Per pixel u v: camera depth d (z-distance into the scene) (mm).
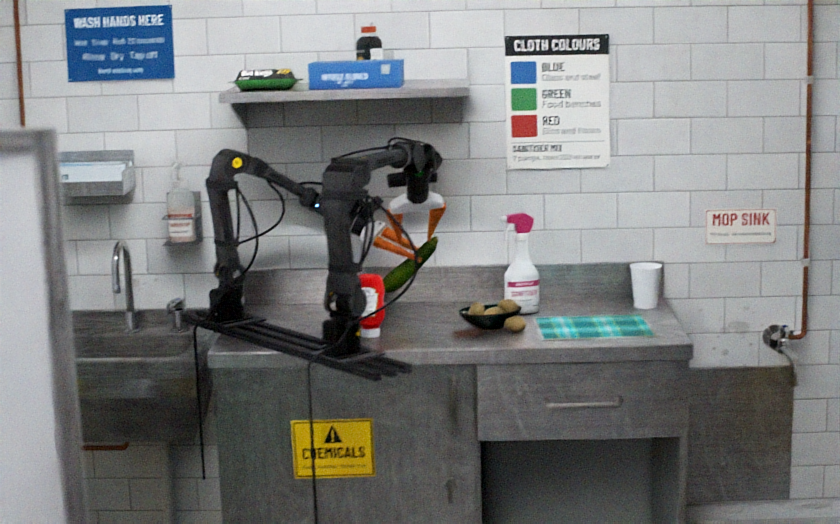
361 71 3513
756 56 3790
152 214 3912
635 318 3655
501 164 3863
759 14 3768
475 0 3780
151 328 3939
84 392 3616
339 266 3229
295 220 3905
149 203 3906
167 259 3935
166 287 3950
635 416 3448
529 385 3439
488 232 3899
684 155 3846
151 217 3913
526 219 3712
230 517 3523
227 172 3552
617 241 3895
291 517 3519
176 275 3943
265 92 3509
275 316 3795
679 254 3898
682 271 3907
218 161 3571
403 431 3469
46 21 3816
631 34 3787
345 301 3244
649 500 4020
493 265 3893
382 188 3883
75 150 3883
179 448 4040
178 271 3941
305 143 3864
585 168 3859
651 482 4009
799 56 3787
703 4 3767
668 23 3779
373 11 3792
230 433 3480
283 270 3909
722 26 3777
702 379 3956
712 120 3826
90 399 3623
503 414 3454
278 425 3473
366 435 3472
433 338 3520
